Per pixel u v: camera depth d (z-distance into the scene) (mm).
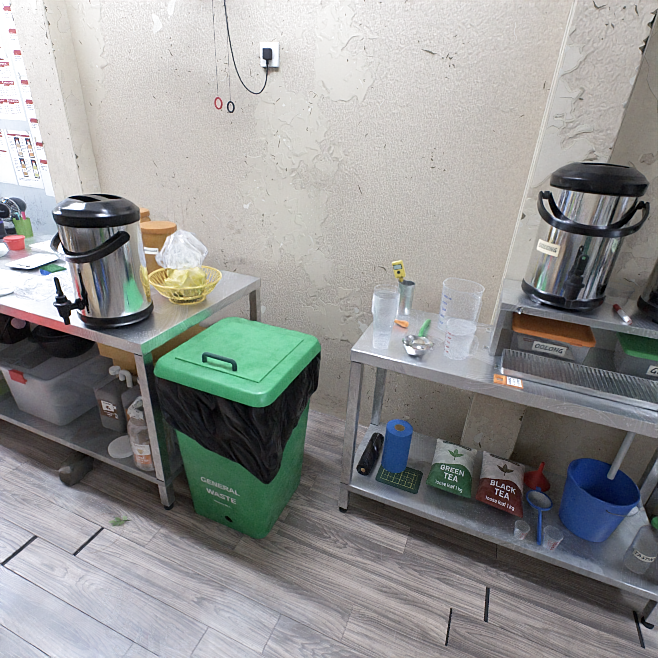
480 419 1871
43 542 1576
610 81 1246
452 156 1595
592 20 1207
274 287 2150
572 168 1194
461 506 1632
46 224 2603
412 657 1306
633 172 1140
